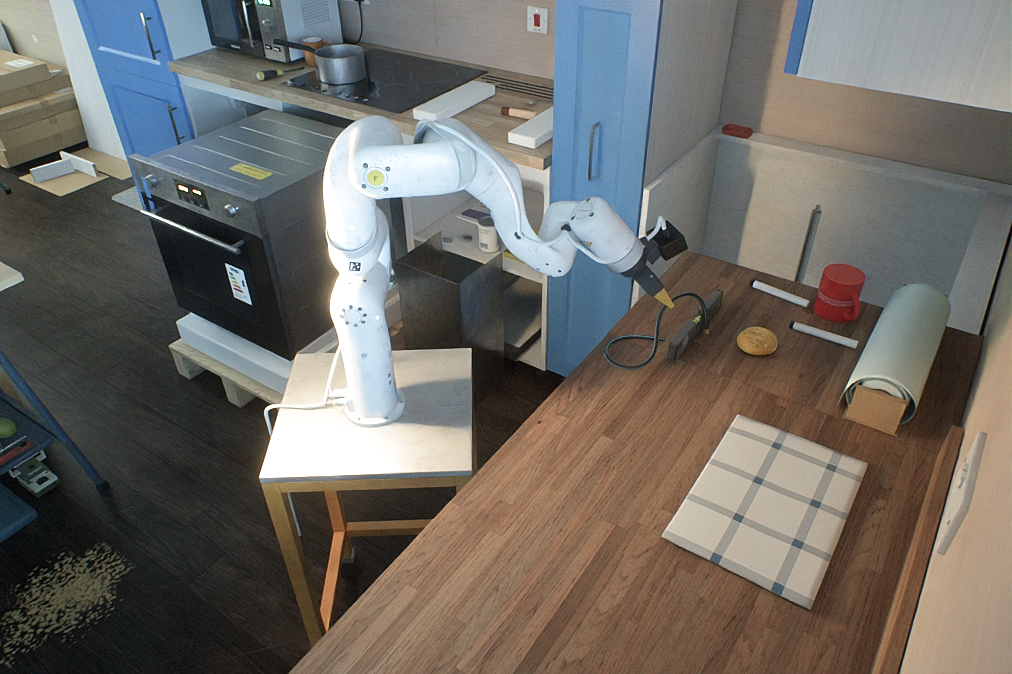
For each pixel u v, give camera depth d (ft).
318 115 9.818
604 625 3.293
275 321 7.893
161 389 9.258
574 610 3.354
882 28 3.204
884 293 8.075
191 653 6.454
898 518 3.733
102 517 7.663
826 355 4.776
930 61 3.166
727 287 5.421
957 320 5.262
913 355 4.302
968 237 7.314
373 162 3.672
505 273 10.644
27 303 10.840
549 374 9.363
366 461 4.674
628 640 3.234
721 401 4.445
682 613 3.333
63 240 12.313
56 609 6.817
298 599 5.345
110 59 10.814
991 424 3.053
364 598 3.421
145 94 10.776
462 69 9.484
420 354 5.527
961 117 6.917
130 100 11.125
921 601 3.038
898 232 7.667
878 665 2.969
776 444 4.119
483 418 8.744
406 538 7.388
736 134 7.925
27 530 7.546
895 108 7.191
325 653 3.210
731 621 3.298
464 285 7.765
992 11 2.961
